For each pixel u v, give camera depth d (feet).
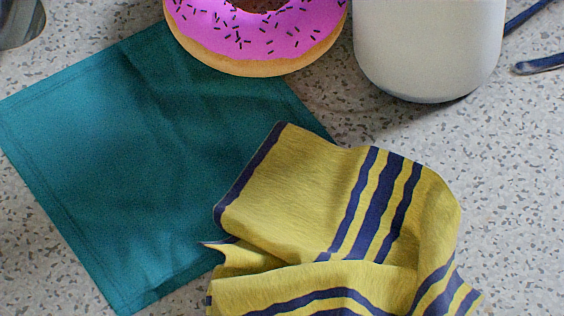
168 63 2.922
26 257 2.684
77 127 2.835
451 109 2.884
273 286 2.563
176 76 2.905
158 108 2.864
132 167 2.790
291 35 2.822
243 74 2.855
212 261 2.686
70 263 2.680
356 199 2.730
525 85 2.920
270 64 2.832
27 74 2.902
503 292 2.672
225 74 2.909
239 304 2.573
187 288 2.659
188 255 2.692
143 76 2.903
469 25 2.711
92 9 2.992
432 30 2.701
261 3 3.012
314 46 2.853
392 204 2.738
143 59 2.925
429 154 2.827
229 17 2.832
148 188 2.766
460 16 2.680
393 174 2.738
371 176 2.740
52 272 2.669
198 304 2.643
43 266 2.675
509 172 2.810
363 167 2.744
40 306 2.632
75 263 2.680
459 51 2.762
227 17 2.831
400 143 2.838
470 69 2.823
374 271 2.616
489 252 2.715
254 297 2.567
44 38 2.950
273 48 2.817
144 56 2.929
